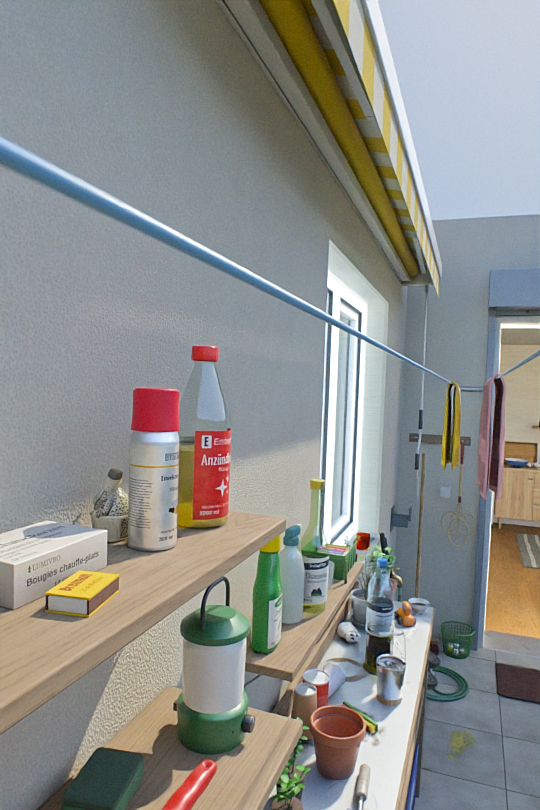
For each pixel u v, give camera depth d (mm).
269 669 991
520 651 3503
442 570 3640
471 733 2631
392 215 2296
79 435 659
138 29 725
